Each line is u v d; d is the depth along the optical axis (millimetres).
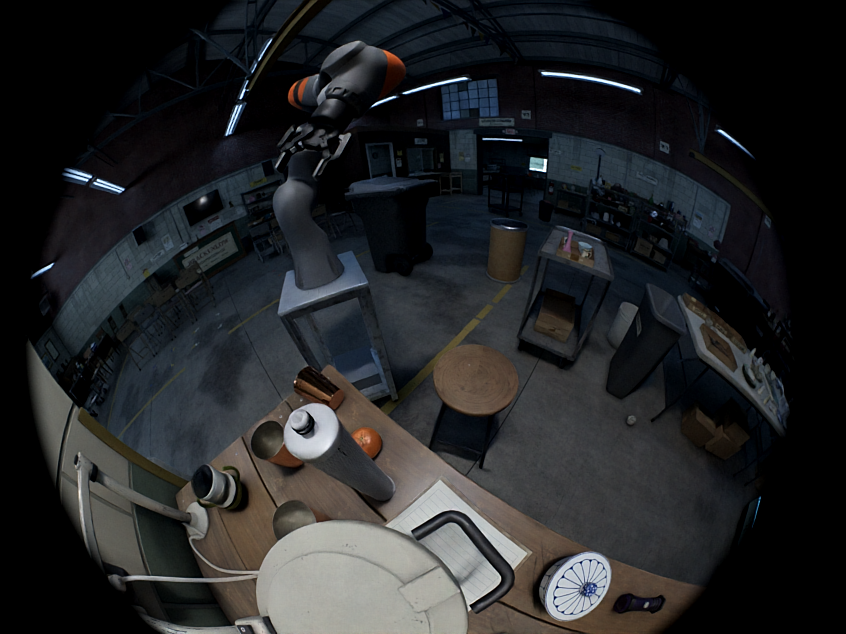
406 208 2143
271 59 503
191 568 145
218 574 173
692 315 720
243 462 385
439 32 2098
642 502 646
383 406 1439
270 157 4887
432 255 3077
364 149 4494
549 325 1441
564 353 1374
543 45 1583
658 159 2136
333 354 1830
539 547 236
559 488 906
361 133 4153
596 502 777
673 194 2374
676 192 2256
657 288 930
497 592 96
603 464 922
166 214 3230
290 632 53
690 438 731
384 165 8235
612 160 3276
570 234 952
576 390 1332
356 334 1985
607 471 882
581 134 3444
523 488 958
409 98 5730
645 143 2168
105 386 1718
